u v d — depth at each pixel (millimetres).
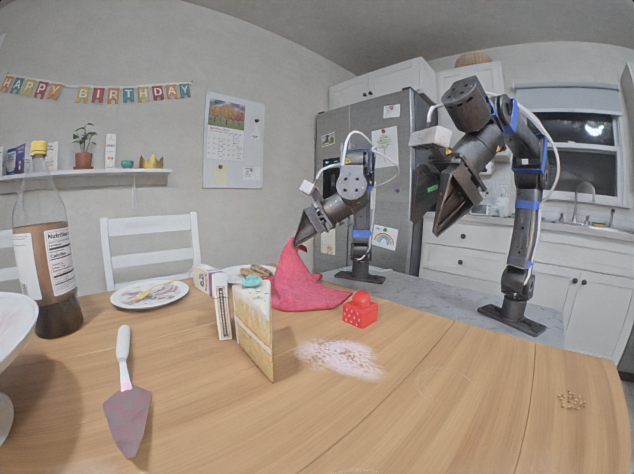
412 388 250
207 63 1387
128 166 1111
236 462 156
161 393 222
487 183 1798
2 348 94
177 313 424
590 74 959
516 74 1428
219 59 1436
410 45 1754
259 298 286
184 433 176
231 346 335
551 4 736
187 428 183
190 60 1303
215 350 321
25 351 209
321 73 2099
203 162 1511
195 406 213
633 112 712
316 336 375
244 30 1500
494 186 1758
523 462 124
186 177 1459
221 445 171
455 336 356
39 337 254
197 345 328
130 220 827
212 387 246
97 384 208
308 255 2309
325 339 366
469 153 325
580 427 130
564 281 1039
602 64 838
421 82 1545
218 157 1577
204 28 1297
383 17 1427
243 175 1732
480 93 280
